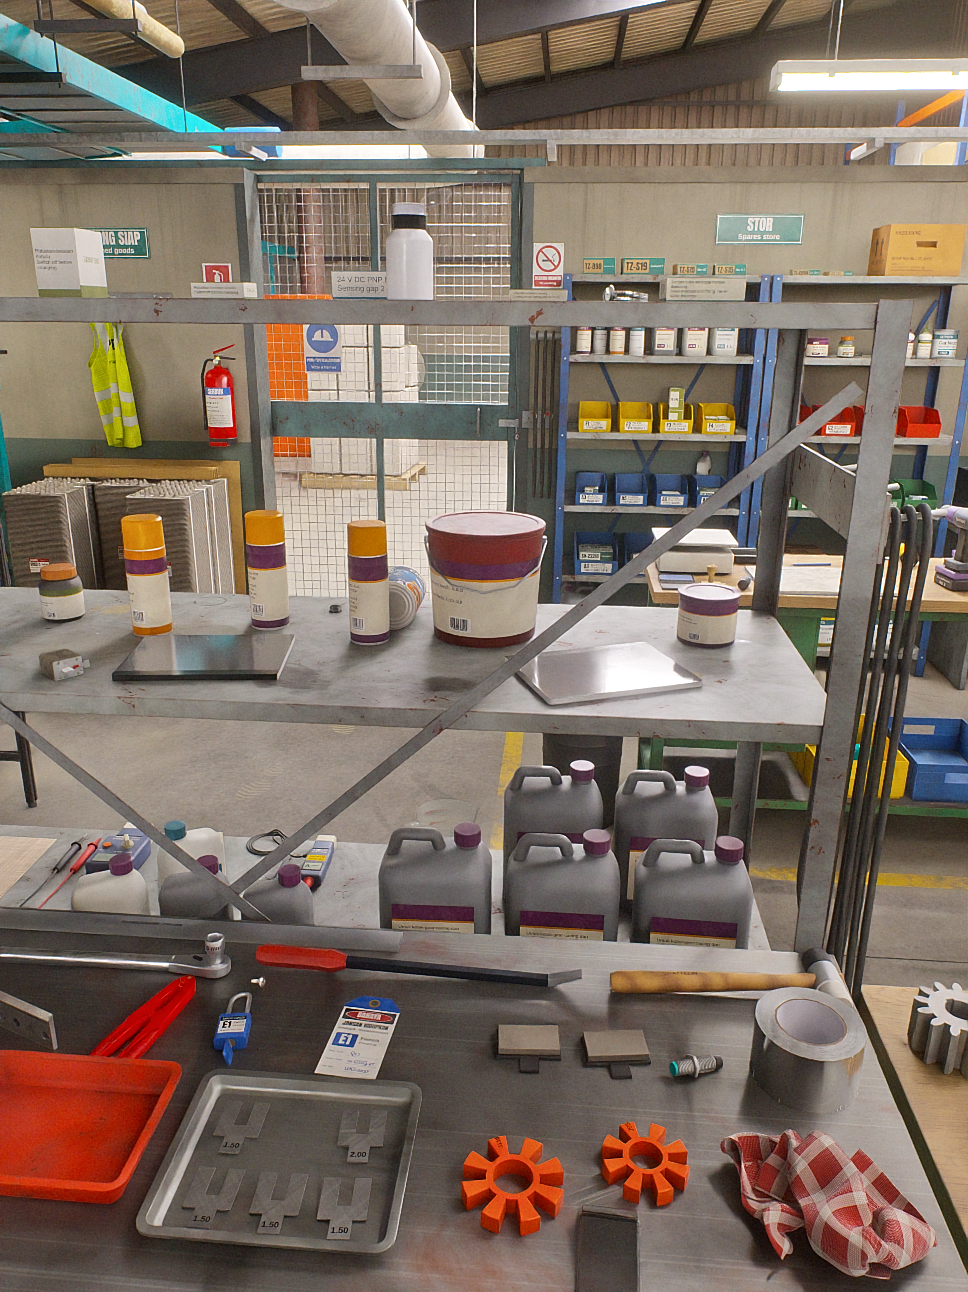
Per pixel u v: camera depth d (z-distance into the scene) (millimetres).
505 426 5369
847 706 1307
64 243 1441
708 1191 1022
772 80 3488
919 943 2833
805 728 1326
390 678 1478
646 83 14403
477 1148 1072
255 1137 1077
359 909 1837
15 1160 1050
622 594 5375
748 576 3054
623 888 1818
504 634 1611
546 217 4796
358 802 3619
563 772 3359
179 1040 1227
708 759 3520
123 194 4929
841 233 4706
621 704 1387
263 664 1503
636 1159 1060
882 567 1344
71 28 4058
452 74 13828
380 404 5398
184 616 1768
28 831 2102
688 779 1781
